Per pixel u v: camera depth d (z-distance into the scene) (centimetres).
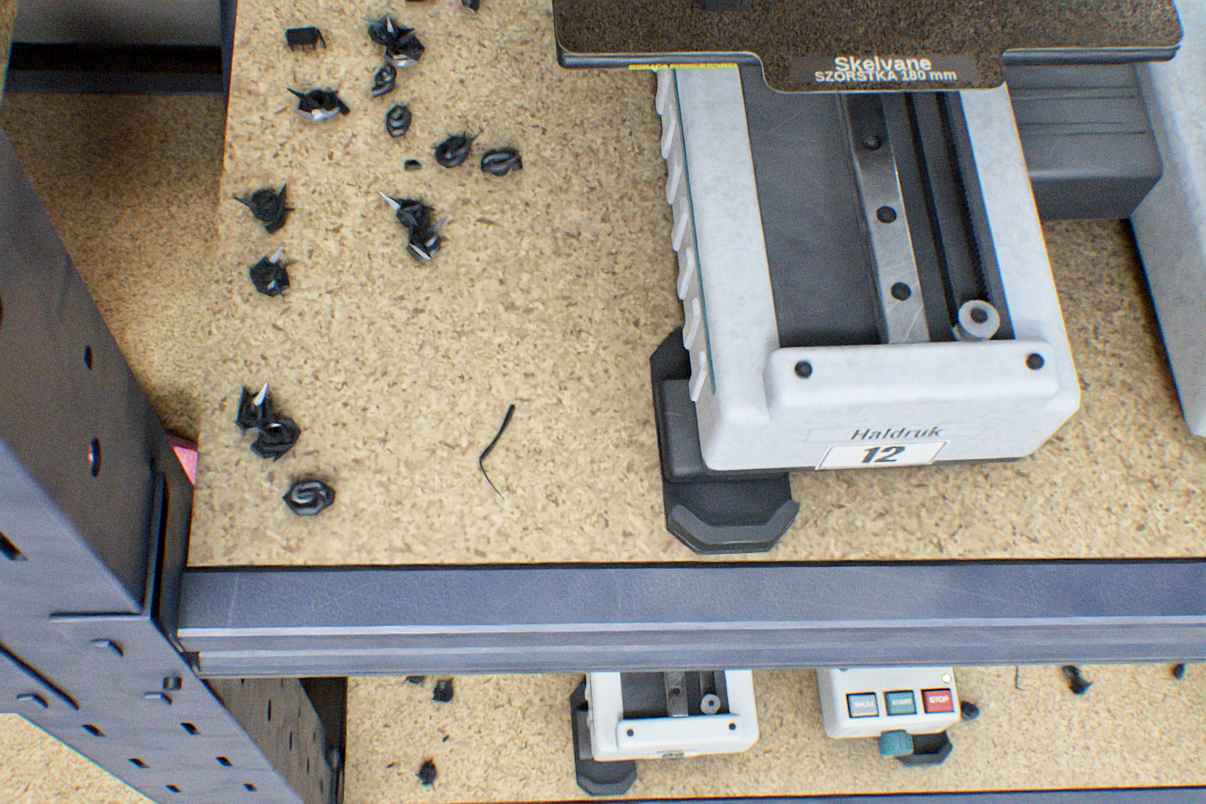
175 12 110.6
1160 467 44.1
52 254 31.4
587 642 41.3
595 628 40.4
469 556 41.1
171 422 97.8
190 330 100.9
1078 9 39.9
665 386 42.4
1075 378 38.4
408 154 46.7
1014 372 36.7
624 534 41.7
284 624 39.6
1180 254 42.9
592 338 44.4
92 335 34.7
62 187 104.9
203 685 44.4
